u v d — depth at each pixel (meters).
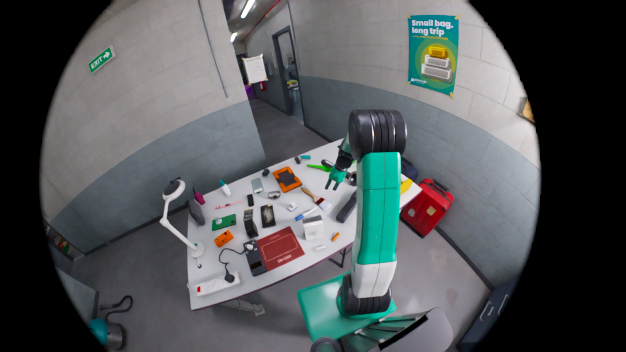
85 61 0.568
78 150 0.963
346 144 0.441
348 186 0.899
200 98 1.510
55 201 0.887
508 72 0.263
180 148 1.714
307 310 0.408
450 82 0.689
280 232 0.754
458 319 0.582
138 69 1.003
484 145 0.617
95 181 1.273
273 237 0.739
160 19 0.814
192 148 1.787
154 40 0.920
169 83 1.261
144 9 0.652
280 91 3.977
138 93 1.139
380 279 0.266
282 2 1.847
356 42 1.273
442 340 0.121
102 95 0.901
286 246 0.694
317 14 1.458
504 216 0.526
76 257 1.509
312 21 1.614
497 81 0.363
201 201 0.975
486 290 0.598
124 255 1.608
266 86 4.935
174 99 1.381
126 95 1.073
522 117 0.283
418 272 1.037
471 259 0.838
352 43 1.326
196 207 0.873
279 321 1.013
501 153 0.500
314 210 0.816
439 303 0.767
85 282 1.121
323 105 2.478
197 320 1.025
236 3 1.626
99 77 0.779
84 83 0.687
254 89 6.331
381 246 0.265
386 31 0.916
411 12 0.618
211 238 0.787
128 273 1.379
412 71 0.935
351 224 0.719
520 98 0.255
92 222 1.456
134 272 1.398
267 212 0.855
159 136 1.512
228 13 1.626
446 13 0.407
